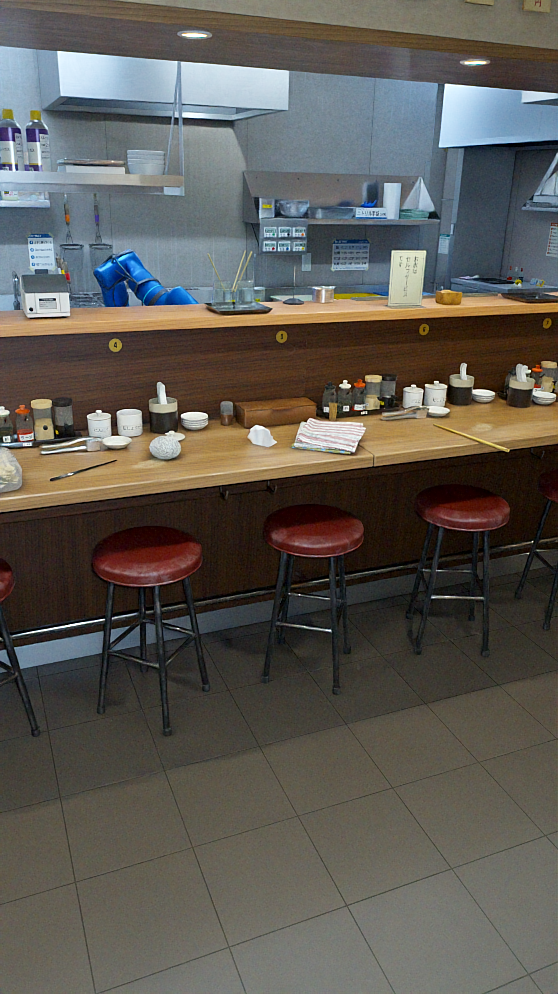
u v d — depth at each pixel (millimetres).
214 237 5025
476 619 3053
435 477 3067
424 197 5404
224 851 1959
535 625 3021
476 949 1722
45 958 1678
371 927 1767
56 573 2596
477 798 2151
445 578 3286
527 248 7371
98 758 2266
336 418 2631
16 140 2249
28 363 2311
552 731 2427
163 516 2670
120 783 2173
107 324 2232
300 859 1941
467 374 2943
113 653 2371
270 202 4869
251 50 2078
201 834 2009
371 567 2972
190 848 1966
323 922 1776
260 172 4981
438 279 8813
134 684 2605
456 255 7523
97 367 2394
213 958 1687
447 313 2659
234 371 2574
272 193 5061
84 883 1860
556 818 2089
